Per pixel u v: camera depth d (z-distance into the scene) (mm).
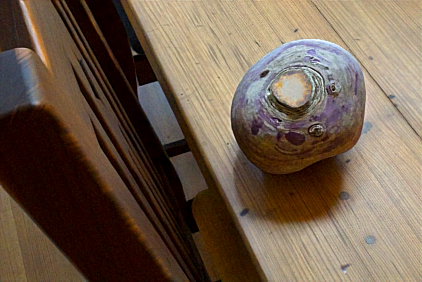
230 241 900
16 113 213
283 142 549
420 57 685
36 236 1505
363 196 582
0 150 219
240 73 696
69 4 639
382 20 728
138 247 287
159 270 307
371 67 683
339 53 562
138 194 455
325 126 545
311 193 589
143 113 785
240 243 581
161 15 771
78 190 247
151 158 842
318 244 556
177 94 686
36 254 1474
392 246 547
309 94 543
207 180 644
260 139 553
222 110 665
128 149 542
